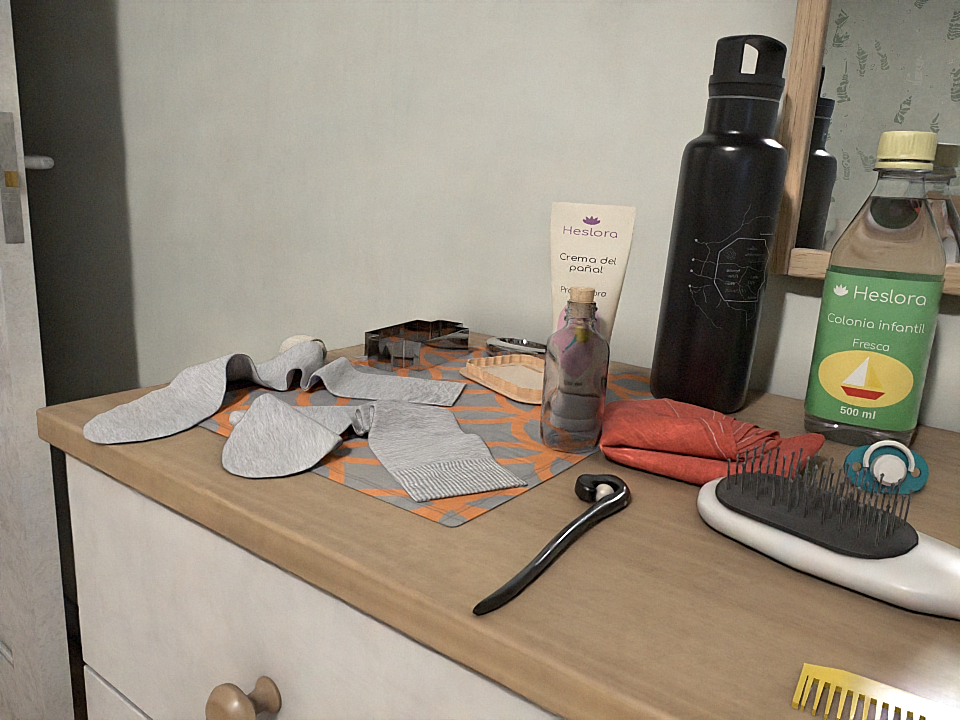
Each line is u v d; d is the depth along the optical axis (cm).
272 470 41.9
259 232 104.5
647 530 37.7
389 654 34.3
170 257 119.0
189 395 54.0
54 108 133.7
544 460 46.1
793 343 63.7
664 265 69.6
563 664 27.1
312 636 37.7
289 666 39.4
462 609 30.1
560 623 29.5
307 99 94.5
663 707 25.1
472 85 79.2
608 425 47.2
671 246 56.9
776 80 52.0
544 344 73.7
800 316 63.0
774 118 53.2
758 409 59.2
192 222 113.8
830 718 25.0
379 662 34.8
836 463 48.3
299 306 101.9
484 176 80.1
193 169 111.5
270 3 95.8
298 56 94.3
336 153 93.0
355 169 91.5
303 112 95.4
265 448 43.8
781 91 52.9
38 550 107.3
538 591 31.7
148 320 126.0
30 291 100.0
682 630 29.5
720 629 29.7
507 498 40.4
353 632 35.7
